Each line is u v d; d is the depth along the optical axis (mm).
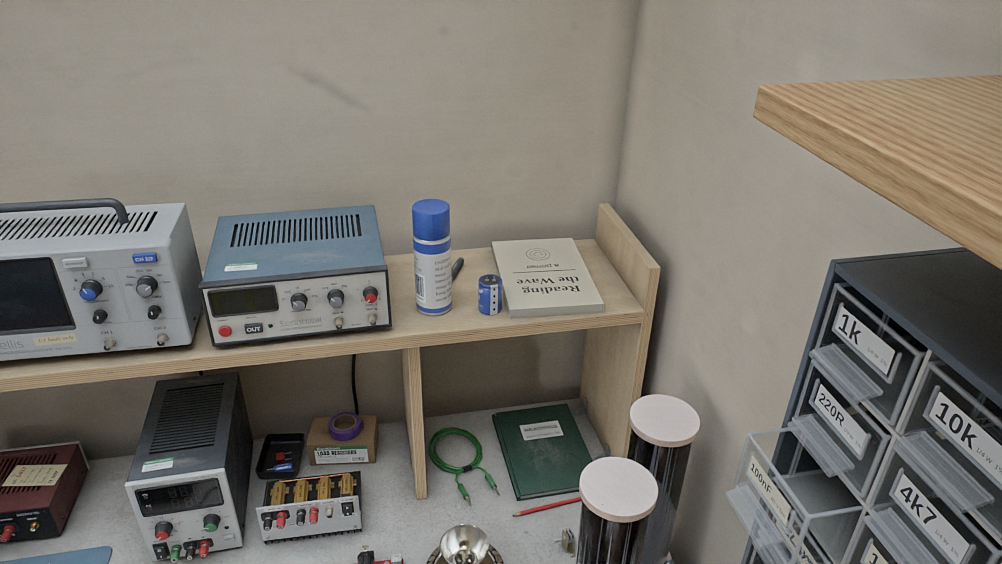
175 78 991
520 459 1250
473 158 1146
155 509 1008
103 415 1244
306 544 1102
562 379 1430
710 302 934
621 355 1154
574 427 1324
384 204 1154
